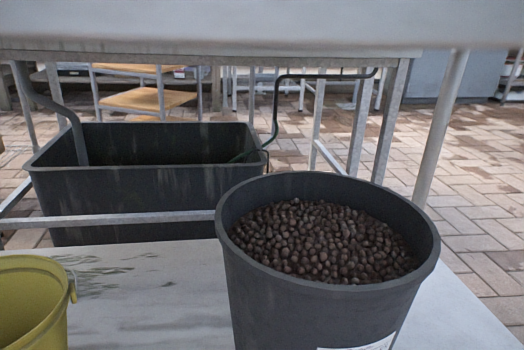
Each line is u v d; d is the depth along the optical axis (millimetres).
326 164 2105
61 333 553
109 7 118
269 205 710
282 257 554
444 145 2468
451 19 134
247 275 487
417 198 994
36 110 2879
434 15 133
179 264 889
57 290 606
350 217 681
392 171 2043
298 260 563
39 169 1123
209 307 767
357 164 1557
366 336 484
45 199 1179
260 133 2587
